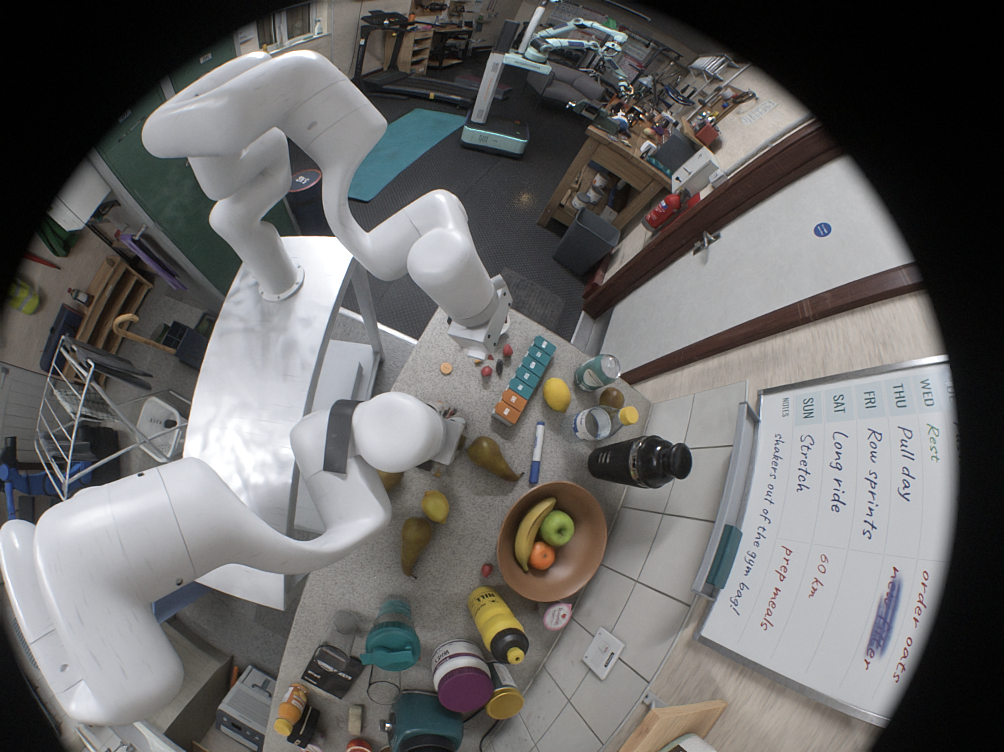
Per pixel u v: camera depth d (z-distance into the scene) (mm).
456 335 402
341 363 1185
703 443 493
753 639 235
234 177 196
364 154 168
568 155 1753
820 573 176
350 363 1193
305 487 1155
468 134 1381
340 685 541
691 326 773
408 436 249
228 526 151
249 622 1291
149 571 97
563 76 1208
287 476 563
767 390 351
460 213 258
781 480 291
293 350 564
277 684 520
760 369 385
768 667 188
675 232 825
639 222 1247
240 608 1284
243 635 1277
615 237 1358
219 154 91
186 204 432
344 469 253
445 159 1528
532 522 576
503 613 495
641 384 809
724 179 472
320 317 575
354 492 260
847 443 175
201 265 712
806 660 138
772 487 305
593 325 1697
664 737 185
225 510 149
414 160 1475
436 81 1366
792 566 226
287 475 563
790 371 308
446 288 273
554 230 1673
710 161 475
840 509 171
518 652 395
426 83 1346
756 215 440
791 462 278
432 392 602
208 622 1226
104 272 584
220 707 807
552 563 628
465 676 480
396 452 251
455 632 606
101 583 63
